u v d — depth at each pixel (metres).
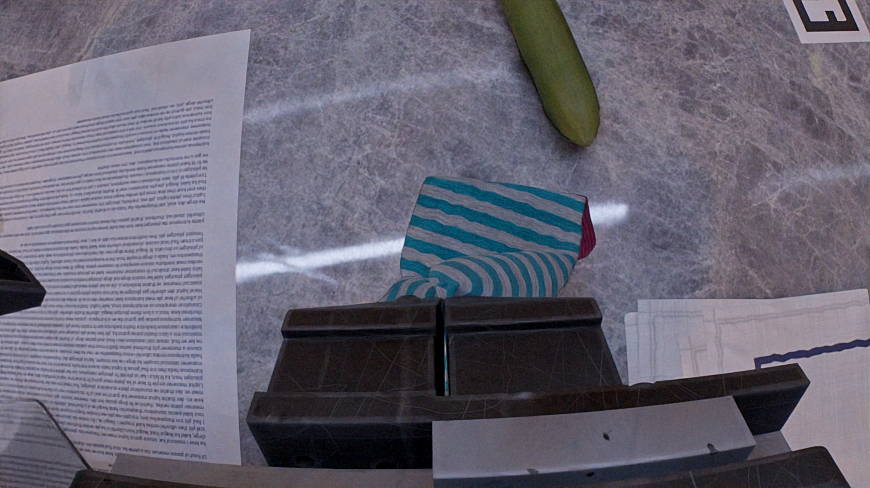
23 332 0.294
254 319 0.293
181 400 0.284
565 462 0.053
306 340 0.077
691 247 0.293
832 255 0.289
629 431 0.056
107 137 0.319
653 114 0.310
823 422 0.265
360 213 0.303
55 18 0.344
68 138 0.321
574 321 0.076
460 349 0.074
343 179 0.307
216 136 0.315
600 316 0.076
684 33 0.321
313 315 0.079
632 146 0.306
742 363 0.275
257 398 0.063
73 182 0.314
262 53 0.326
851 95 0.310
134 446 0.279
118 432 0.281
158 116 0.320
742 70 0.315
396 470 0.059
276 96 0.320
